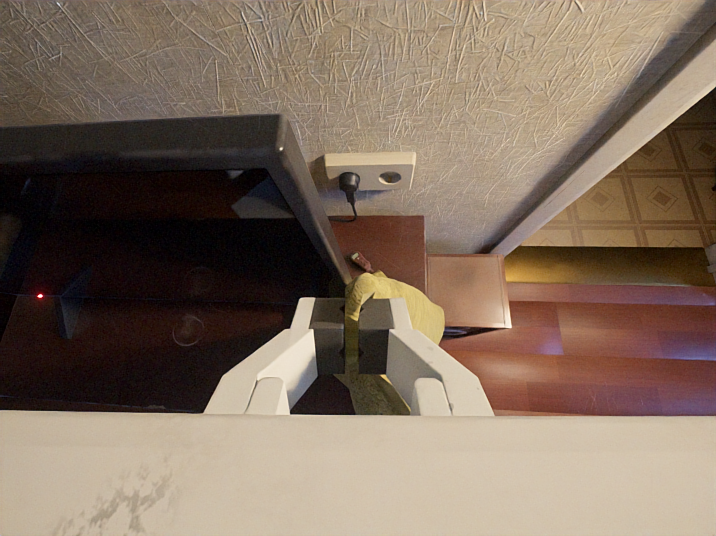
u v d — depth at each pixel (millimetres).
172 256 284
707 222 1166
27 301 652
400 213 662
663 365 1032
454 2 263
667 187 1225
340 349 81
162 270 339
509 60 312
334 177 502
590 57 304
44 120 427
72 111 408
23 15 287
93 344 607
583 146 431
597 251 1169
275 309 591
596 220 1212
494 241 794
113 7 278
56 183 160
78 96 382
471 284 727
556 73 323
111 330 612
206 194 165
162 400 559
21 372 604
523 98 357
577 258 1169
